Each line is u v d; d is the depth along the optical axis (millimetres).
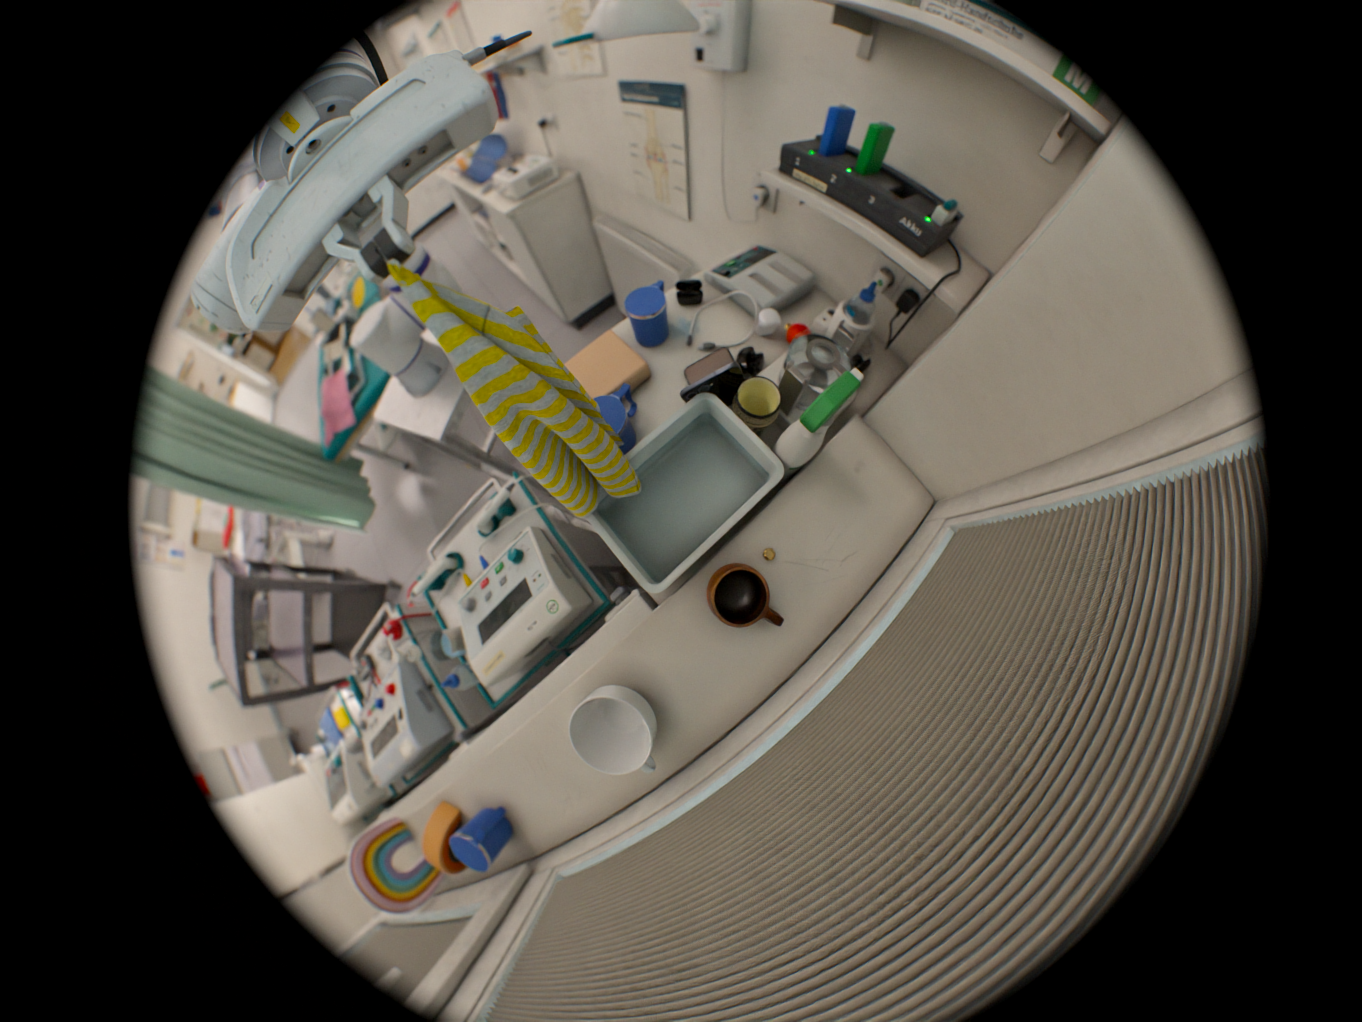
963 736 147
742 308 642
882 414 458
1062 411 197
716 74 313
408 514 1477
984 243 292
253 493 489
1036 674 129
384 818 364
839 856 133
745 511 435
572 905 195
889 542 458
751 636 433
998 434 292
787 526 465
